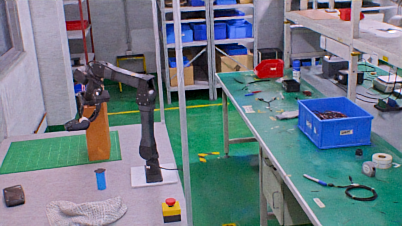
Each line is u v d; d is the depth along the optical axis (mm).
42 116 5220
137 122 5816
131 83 2201
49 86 5297
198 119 5812
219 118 5809
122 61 7426
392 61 2599
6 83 3949
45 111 5374
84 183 2312
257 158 4672
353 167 2520
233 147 4955
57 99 5351
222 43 6296
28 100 4651
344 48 3186
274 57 7281
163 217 1933
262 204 3327
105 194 2197
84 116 2475
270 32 7577
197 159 4718
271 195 3026
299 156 2682
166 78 6338
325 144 2750
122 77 2207
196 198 3987
